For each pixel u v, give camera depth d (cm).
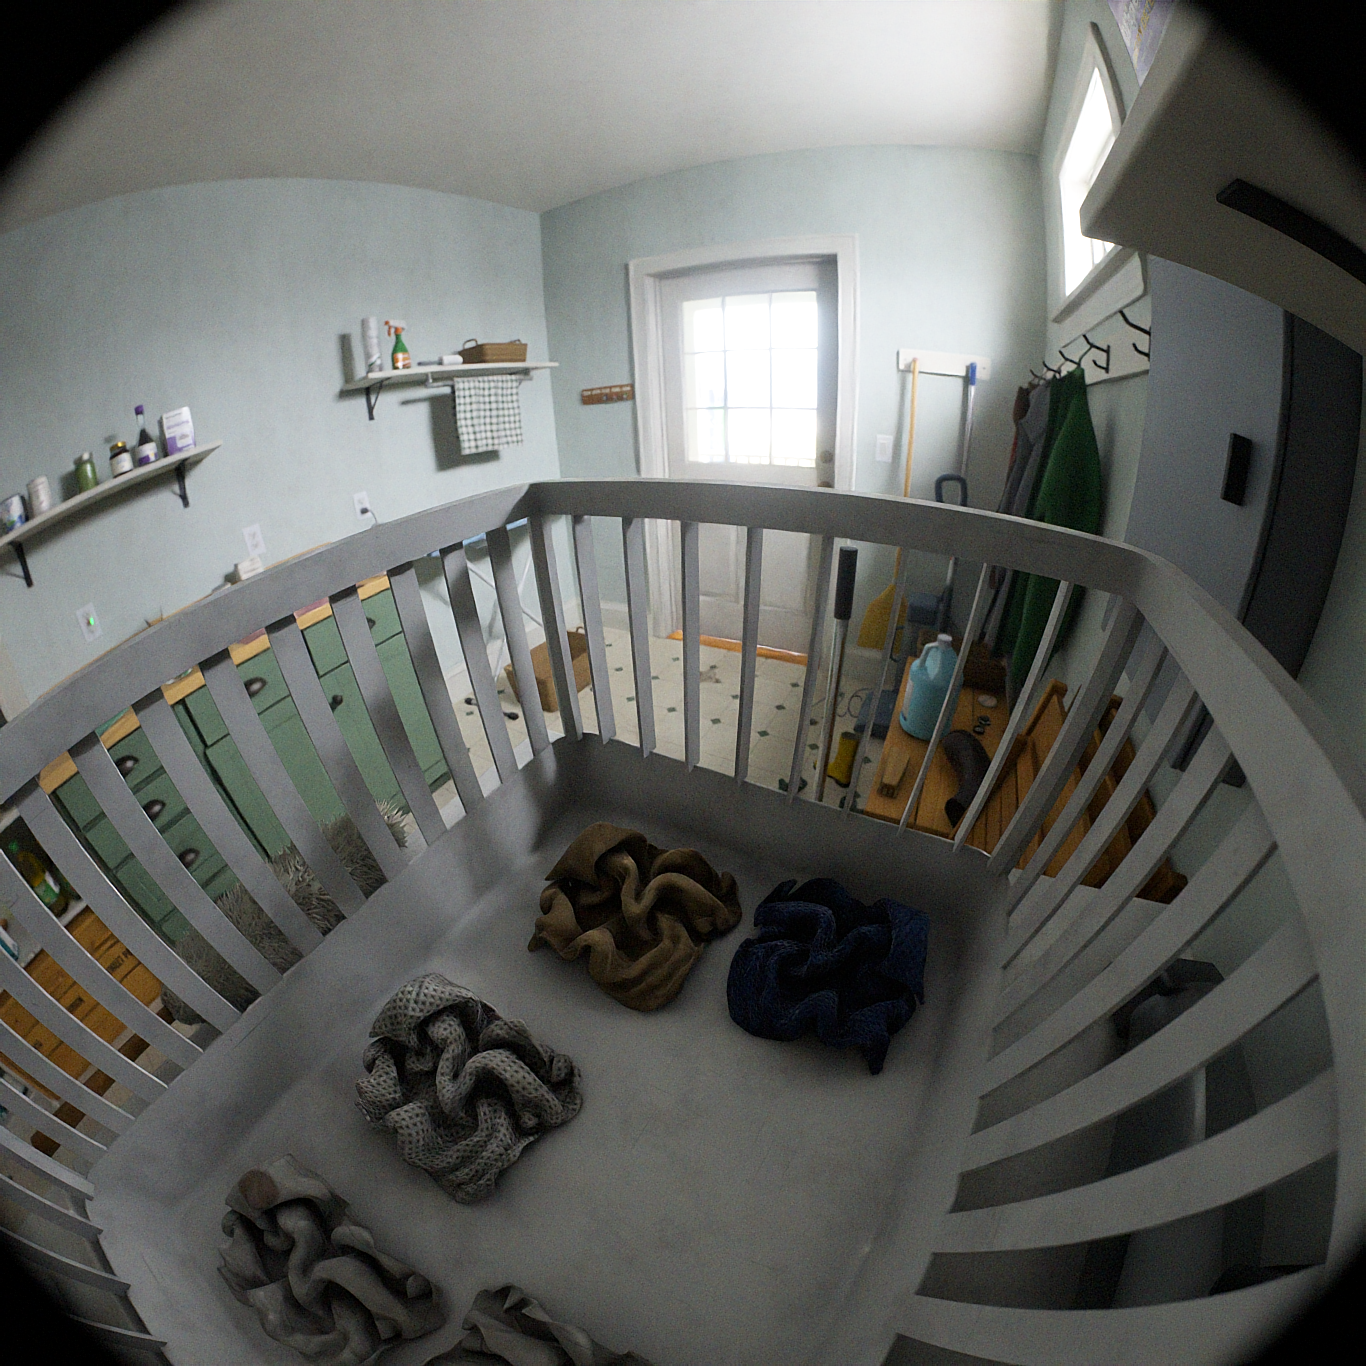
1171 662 36.9
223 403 110.5
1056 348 121.1
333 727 24.5
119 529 91.3
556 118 101.7
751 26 54.2
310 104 49.0
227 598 17.5
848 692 245.1
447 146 104.3
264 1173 13.0
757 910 34.5
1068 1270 10.5
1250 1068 15.6
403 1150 17.7
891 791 117.0
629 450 251.5
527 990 29.7
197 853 98.8
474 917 34.6
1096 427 86.5
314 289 120.2
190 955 21.7
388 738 27.8
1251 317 15.8
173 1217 9.2
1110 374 69.3
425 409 188.7
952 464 183.6
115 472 74.9
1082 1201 6.7
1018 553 21.1
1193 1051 6.6
